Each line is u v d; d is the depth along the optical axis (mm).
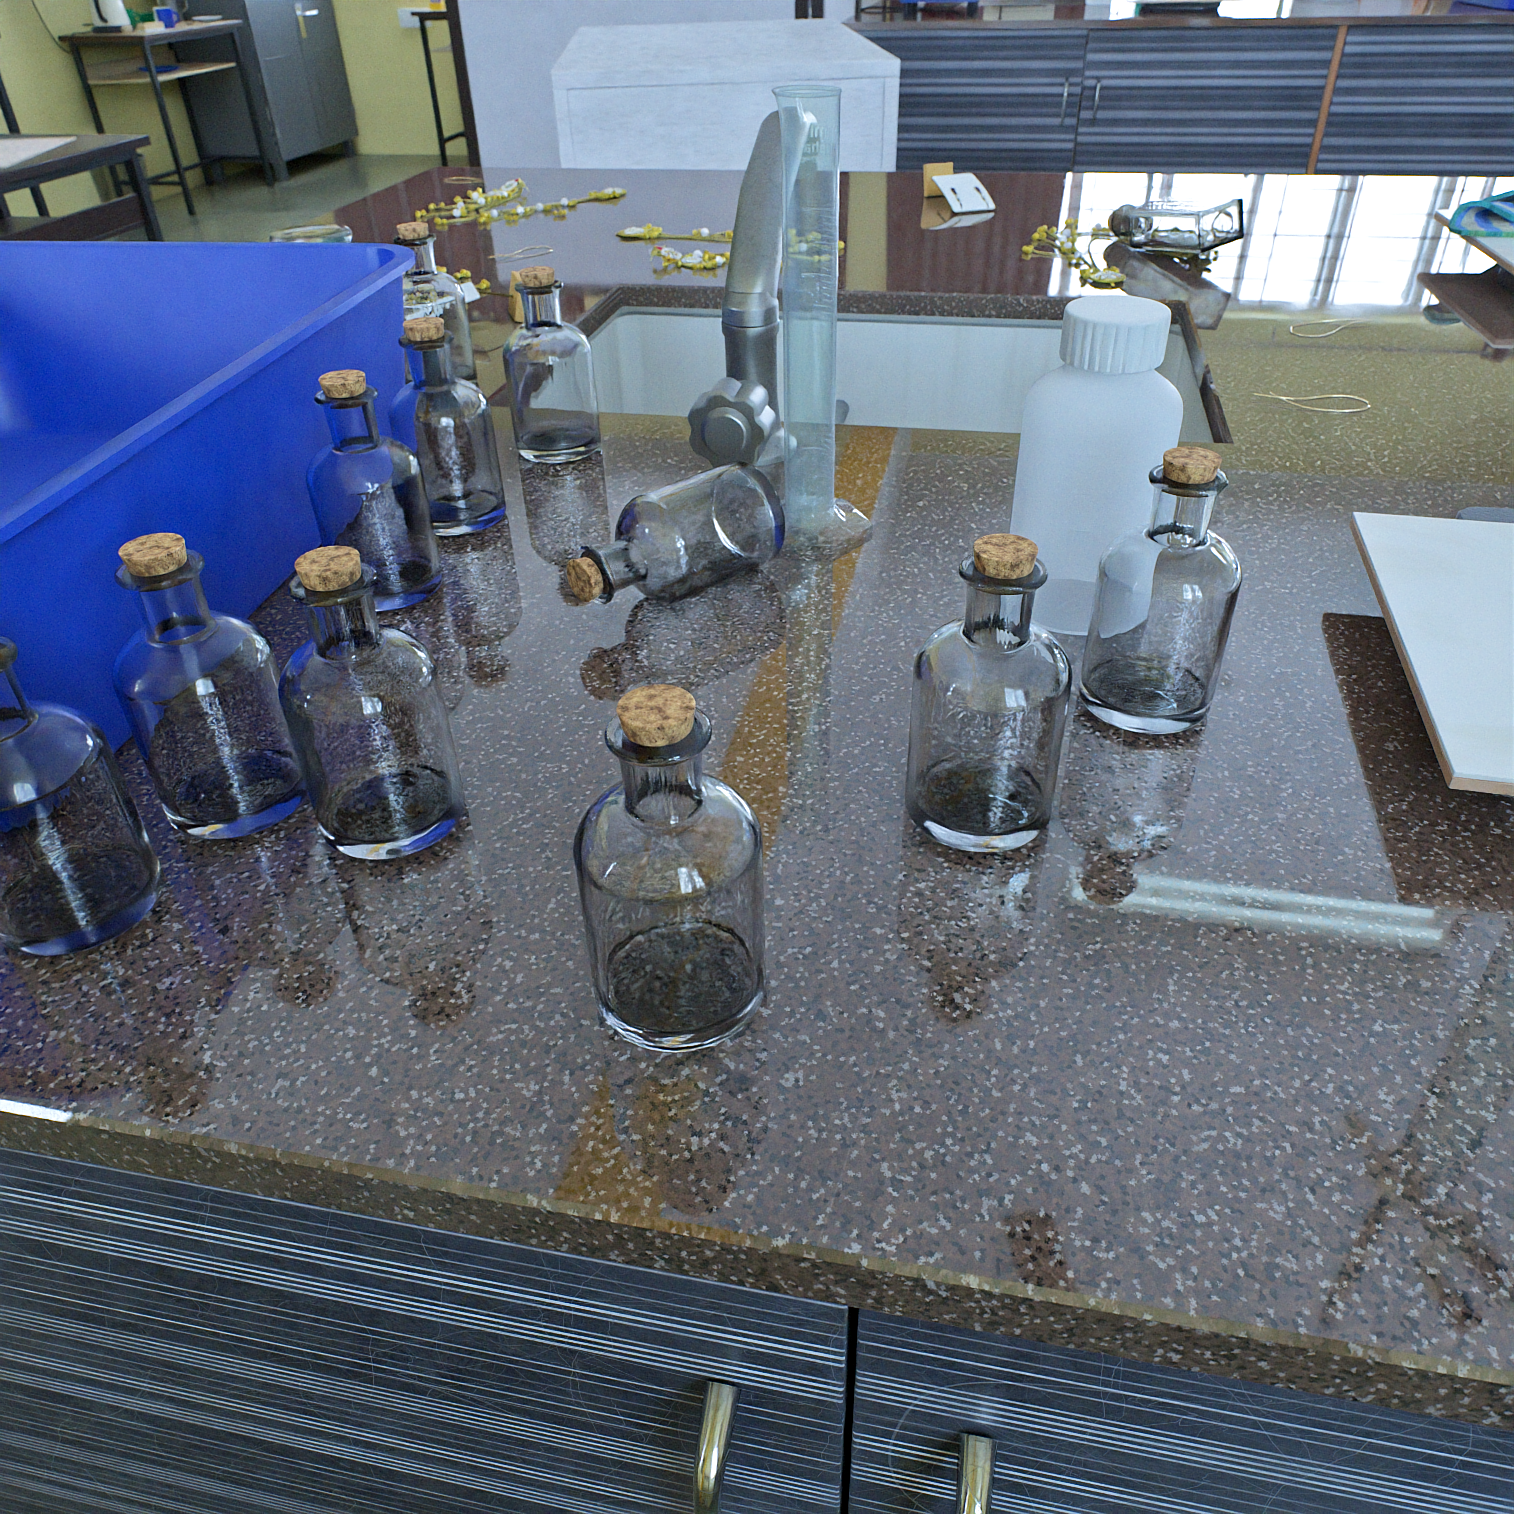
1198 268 987
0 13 5070
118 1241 417
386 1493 507
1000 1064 318
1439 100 3001
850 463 662
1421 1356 252
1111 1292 265
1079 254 1014
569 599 539
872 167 2174
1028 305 936
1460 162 3068
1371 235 1066
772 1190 288
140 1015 340
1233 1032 325
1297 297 909
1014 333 954
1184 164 3200
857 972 346
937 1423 370
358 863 392
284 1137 305
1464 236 952
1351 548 561
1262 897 368
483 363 827
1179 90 3104
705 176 1383
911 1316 282
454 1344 409
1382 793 409
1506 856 381
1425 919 358
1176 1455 352
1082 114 3181
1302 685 466
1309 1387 264
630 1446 428
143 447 416
